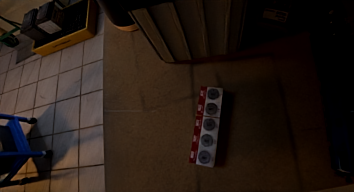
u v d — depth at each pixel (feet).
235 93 0.806
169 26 0.653
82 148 4.188
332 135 0.589
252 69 0.820
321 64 0.668
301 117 0.697
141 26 0.651
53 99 4.992
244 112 0.768
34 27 4.973
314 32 0.716
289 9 0.828
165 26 0.653
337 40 0.617
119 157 0.854
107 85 1.016
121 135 0.890
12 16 5.891
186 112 0.839
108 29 1.171
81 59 5.198
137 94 0.942
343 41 0.594
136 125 0.886
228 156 0.727
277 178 0.651
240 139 0.737
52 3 4.960
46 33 5.392
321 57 0.667
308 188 0.611
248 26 0.899
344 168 0.516
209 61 0.893
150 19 0.598
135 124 0.889
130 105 0.932
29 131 4.861
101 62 4.922
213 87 0.785
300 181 0.626
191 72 0.898
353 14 0.769
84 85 4.821
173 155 0.790
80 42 5.476
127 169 0.823
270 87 0.772
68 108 4.717
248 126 0.745
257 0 0.937
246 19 0.916
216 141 0.709
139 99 0.929
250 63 0.832
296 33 0.817
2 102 5.666
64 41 5.275
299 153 0.658
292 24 0.838
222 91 0.768
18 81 5.768
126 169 0.825
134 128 0.883
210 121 0.730
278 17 0.818
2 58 6.585
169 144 0.811
